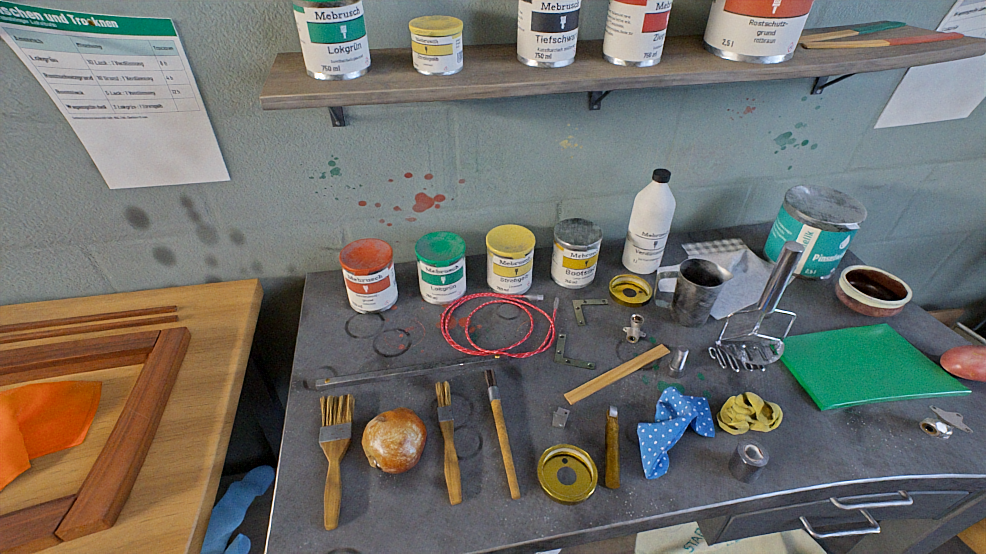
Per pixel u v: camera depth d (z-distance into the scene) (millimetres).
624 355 1013
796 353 1006
